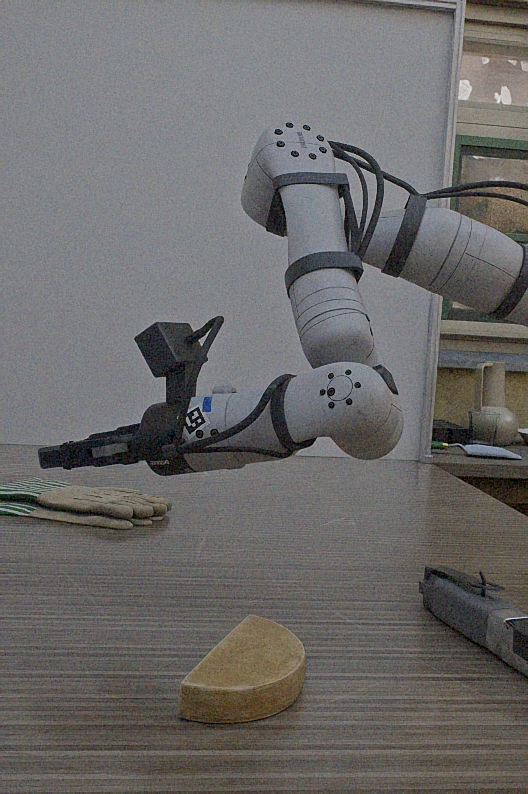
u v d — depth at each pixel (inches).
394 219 33.61
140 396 65.04
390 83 64.73
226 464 28.78
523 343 102.21
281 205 32.77
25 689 22.28
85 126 62.49
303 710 21.99
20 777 18.02
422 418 67.63
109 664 24.21
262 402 26.85
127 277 63.99
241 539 39.39
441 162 65.82
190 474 55.74
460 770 19.38
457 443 80.55
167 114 63.08
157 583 32.00
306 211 30.29
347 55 64.14
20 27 61.26
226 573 33.82
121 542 37.62
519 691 23.98
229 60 63.18
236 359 65.59
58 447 30.52
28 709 21.16
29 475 52.15
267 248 64.97
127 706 21.64
